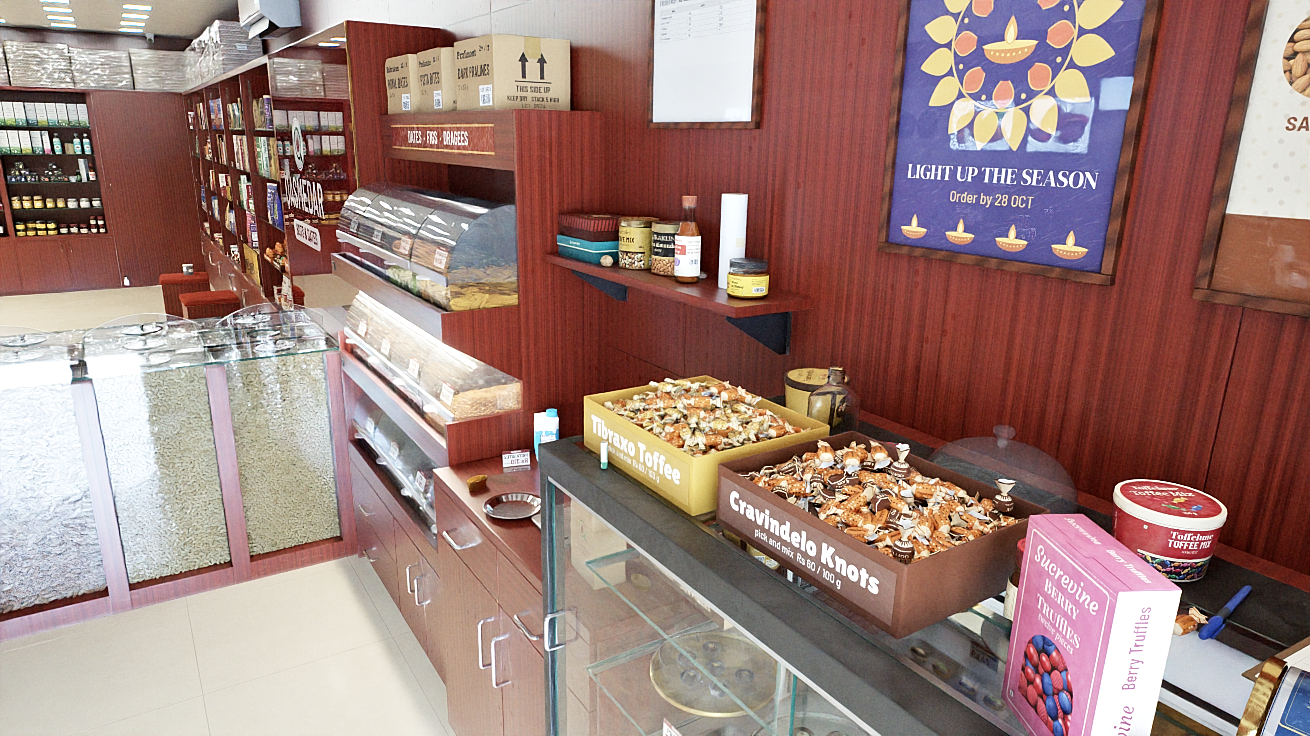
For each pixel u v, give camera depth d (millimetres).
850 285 1593
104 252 9285
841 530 883
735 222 1721
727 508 1052
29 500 2920
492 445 2341
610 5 2182
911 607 832
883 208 1479
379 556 3204
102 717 2570
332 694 2694
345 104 3213
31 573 2976
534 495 2064
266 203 5732
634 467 1213
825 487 1010
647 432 1168
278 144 4576
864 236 1546
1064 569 650
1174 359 1112
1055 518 695
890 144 1446
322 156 3681
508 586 1860
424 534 2617
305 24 5248
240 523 3287
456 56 2464
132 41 9252
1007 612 856
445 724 2567
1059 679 658
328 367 3329
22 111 8633
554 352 2379
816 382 1425
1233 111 1002
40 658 2850
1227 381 1064
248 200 6184
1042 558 682
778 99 1692
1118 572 608
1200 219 1063
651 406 1262
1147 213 1116
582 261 2112
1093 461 1228
